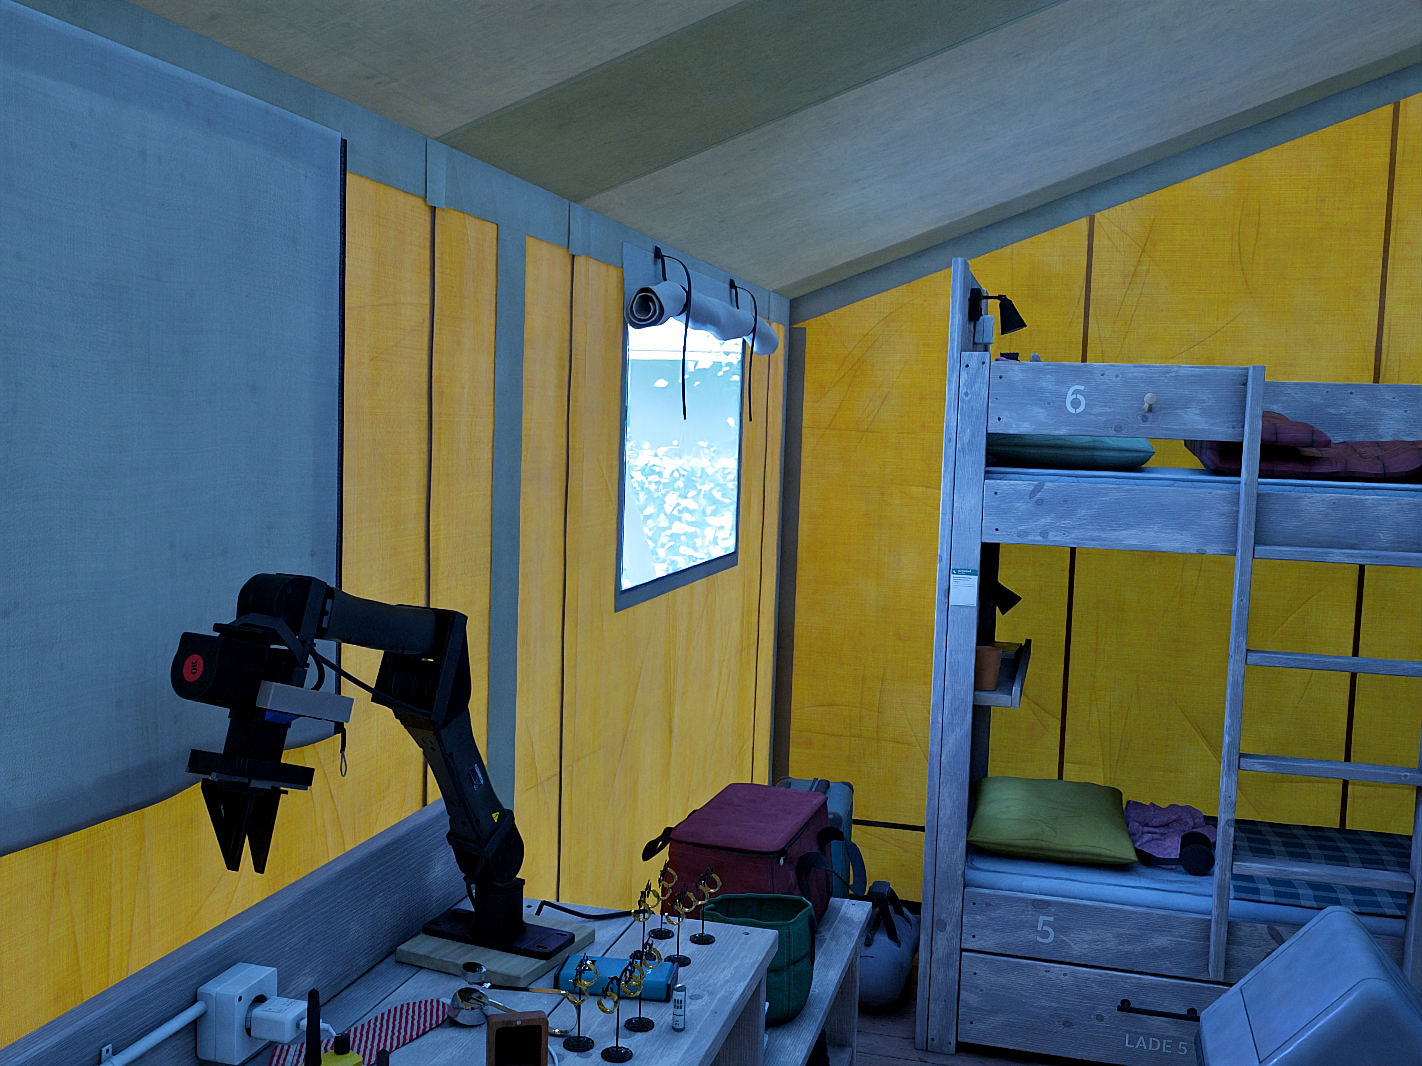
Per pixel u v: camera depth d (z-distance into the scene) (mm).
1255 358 3997
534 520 2395
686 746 3465
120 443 1338
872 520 4324
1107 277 4089
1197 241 4016
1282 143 3935
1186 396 3161
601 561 2747
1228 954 3229
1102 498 3226
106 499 1323
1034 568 4210
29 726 1241
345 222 1724
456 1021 1556
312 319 1657
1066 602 4193
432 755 1633
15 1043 1144
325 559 1716
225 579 1516
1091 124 3184
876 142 2736
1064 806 3640
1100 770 4202
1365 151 3881
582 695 2682
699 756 3564
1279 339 3976
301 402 1645
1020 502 3275
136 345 1353
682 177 2549
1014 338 4172
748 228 3110
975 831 3530
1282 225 3952
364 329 1795
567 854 2647
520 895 1745
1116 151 3657
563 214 2441
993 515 3294
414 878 1788
